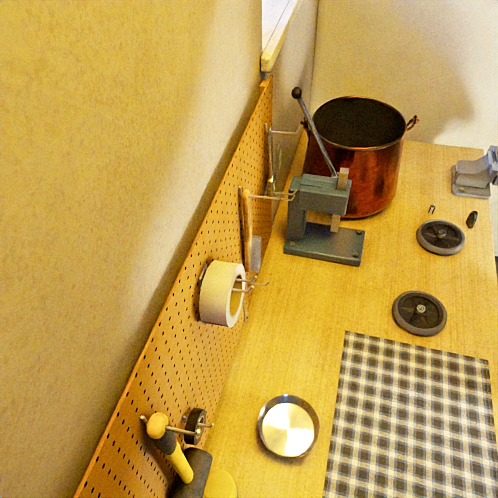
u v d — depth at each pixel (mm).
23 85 333
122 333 566
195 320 784
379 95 1935
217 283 751
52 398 442
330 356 1250
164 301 688
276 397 1138
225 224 866
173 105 593
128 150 498
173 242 679
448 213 1595
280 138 1445
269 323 1323
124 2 442
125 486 607
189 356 789
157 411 677
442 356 1241
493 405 1154
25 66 332
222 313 752
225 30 743
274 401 1141
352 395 1176
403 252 1485
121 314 553
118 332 554
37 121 353
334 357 1247
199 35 639
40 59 345
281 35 1059
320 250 1456
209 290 751
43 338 410
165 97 566
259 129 1011
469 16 1639
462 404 1156
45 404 433
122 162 489
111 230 492
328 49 1844
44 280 396
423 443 1097
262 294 1391
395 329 1300
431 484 1041
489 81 1786
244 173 945
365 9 1701
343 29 1772
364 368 1223
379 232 1546
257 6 905
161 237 631
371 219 1588
